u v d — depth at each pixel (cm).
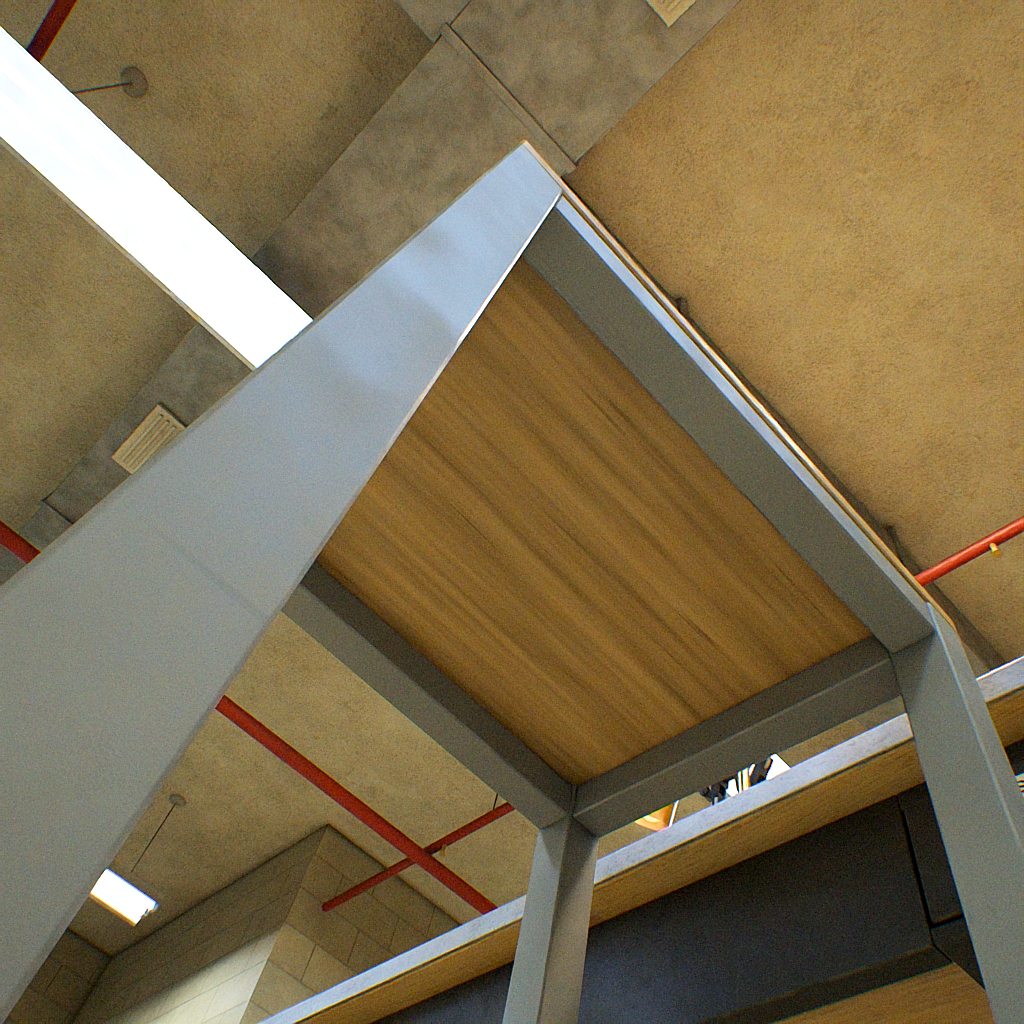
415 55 285.5
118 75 304.7
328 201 277.6
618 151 289.5
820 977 62.6
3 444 393.5
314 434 21.8
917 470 326.6
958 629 324.0
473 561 70.0
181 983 474.0
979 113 266.8
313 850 473.7
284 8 285.2
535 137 256.7
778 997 64.0
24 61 250.6
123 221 270.0
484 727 76.0
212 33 292.7
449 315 31.7
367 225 279.3
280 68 294.5
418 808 467.6
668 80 276.7
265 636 424.5
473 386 62.5
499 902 495.4
